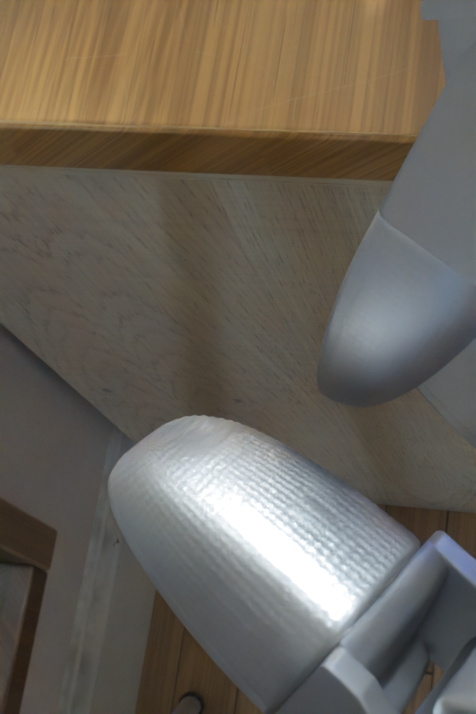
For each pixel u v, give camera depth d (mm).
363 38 492
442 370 180
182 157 510
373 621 134
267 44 498
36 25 520
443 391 181
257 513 137
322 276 671
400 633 138
